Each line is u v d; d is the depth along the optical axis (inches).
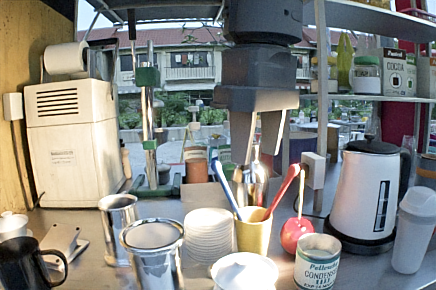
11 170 23.29
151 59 33.50
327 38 59.66
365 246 17.37
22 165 25.61
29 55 26.78
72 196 27.16
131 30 28.93
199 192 30.65
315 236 16.25
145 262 12.40
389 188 17.04
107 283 15.31
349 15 27.14
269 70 9.59
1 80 21.49
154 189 32.36
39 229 21.86
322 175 24.24
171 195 32.86
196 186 30.47
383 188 17.00
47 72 27.45
